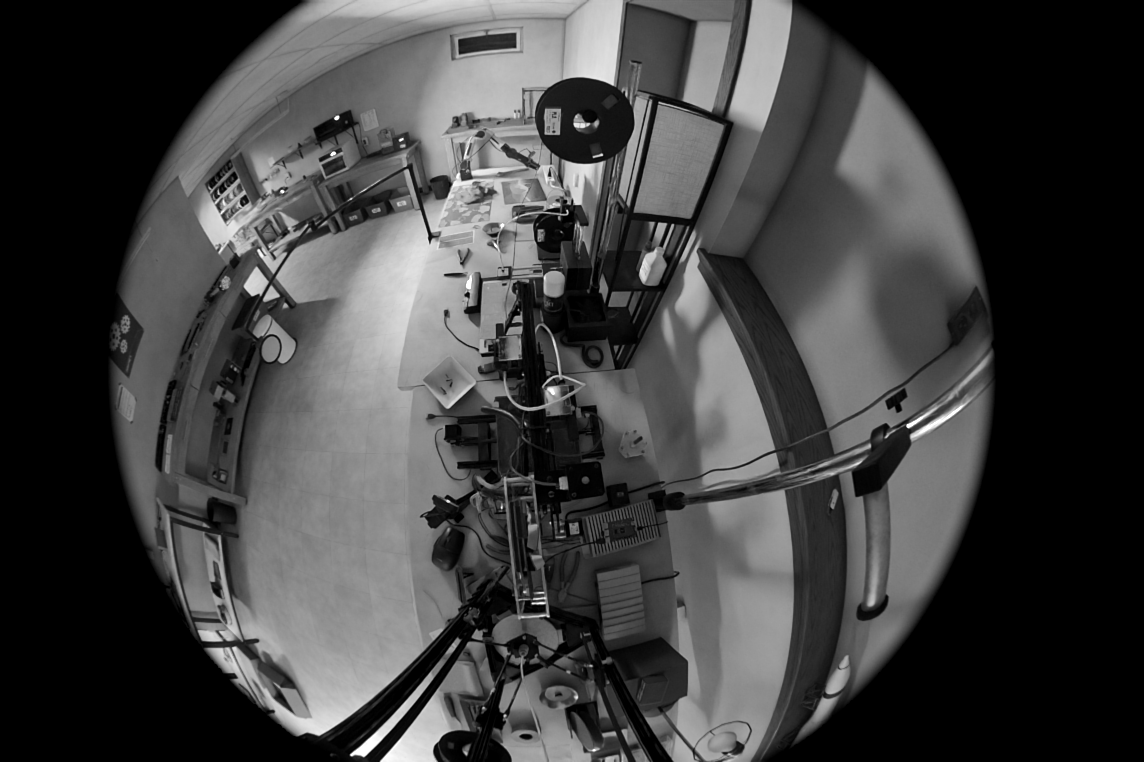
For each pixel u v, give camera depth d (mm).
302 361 1726
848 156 189
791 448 407
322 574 999
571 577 597
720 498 395
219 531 688
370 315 1950
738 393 624
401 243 2416
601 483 302
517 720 331
